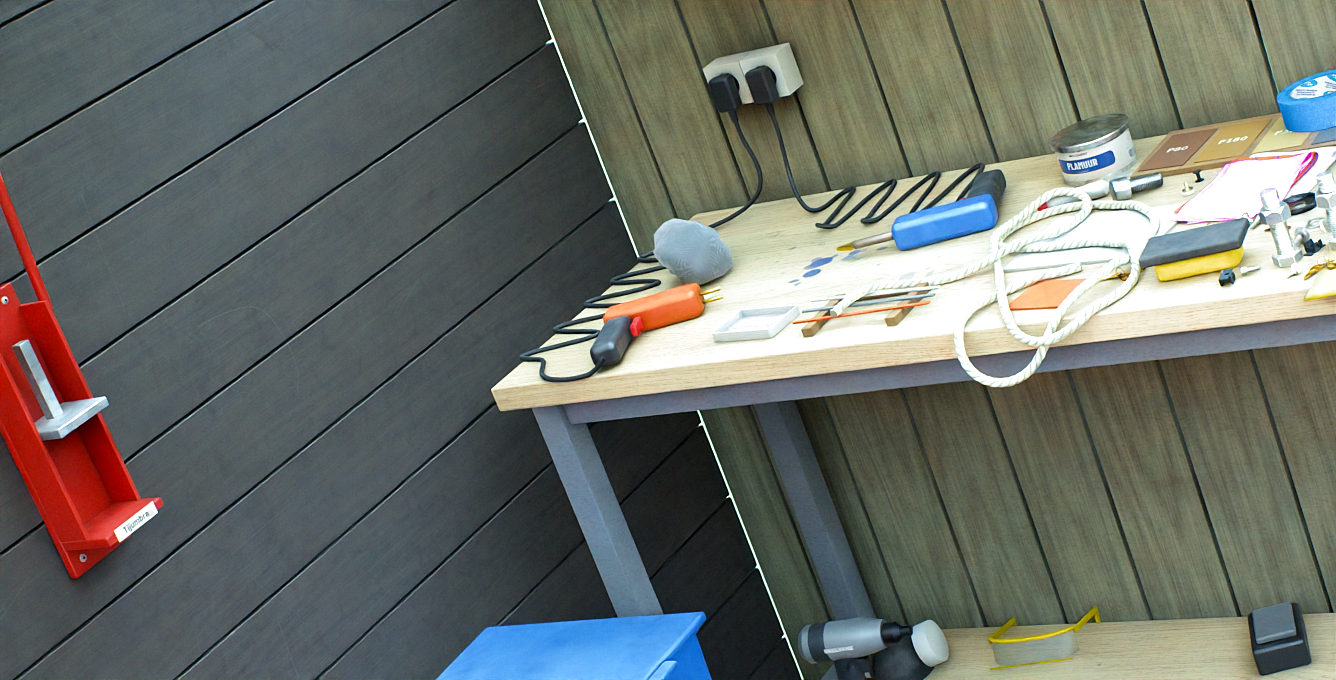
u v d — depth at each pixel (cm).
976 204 328.2
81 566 301.8
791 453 389.3
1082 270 302.9
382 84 355.3
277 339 333.6
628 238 397.4
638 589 353.5
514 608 366.7
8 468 296.2
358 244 347.9
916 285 315.9
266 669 325.7
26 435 293.4
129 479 303.0
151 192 319.4
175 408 318.0
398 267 353.9
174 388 318.2
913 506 393.6
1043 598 388.9
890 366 312.4
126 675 307.1
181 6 326.1
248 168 332.6
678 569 398.7
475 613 359.2
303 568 333.9
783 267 346.3
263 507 328.3
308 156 341.9
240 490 325.4
